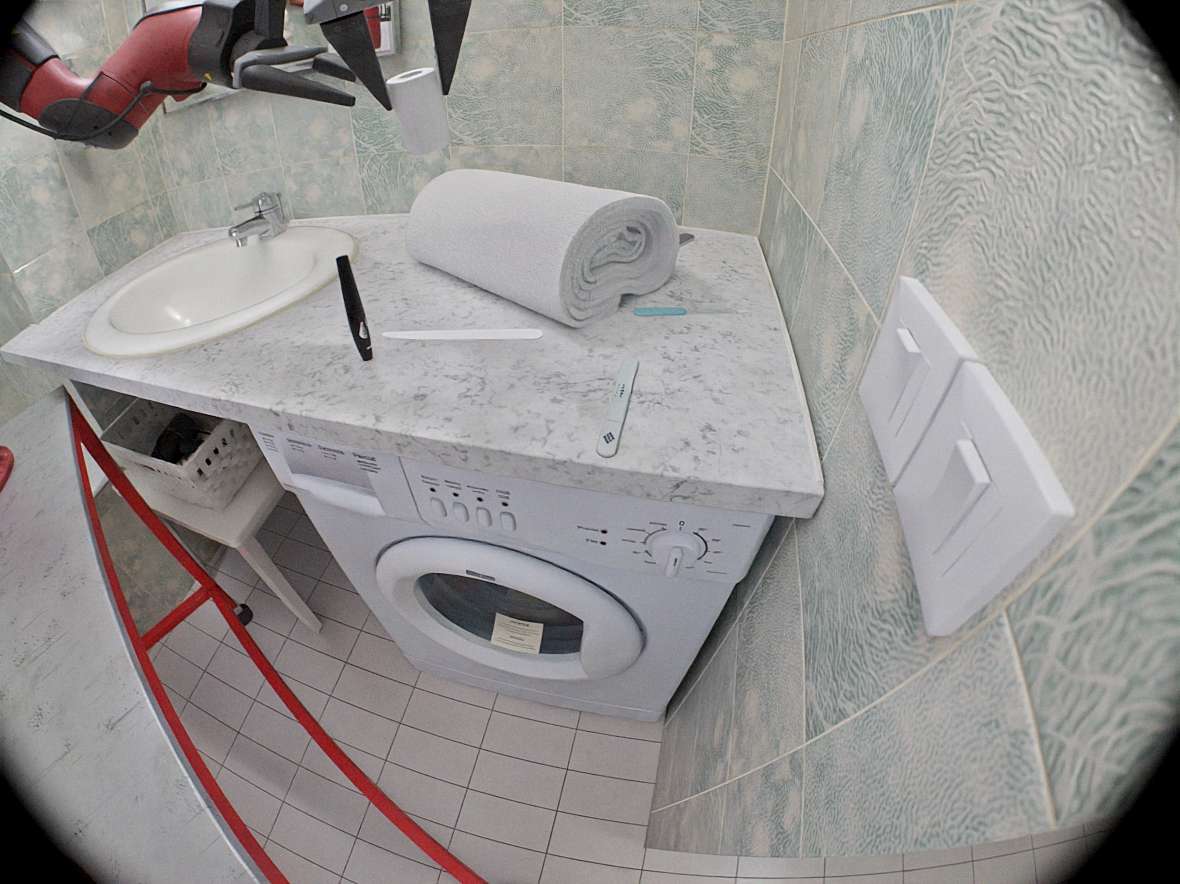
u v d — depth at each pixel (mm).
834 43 338
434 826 749
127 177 767
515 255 494
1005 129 132
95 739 201
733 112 636
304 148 792
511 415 404
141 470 776
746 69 587
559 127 709
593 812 791
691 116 656
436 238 580
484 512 481
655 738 921
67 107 251
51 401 522
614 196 482
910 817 127
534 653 780
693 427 394
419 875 659
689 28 564
